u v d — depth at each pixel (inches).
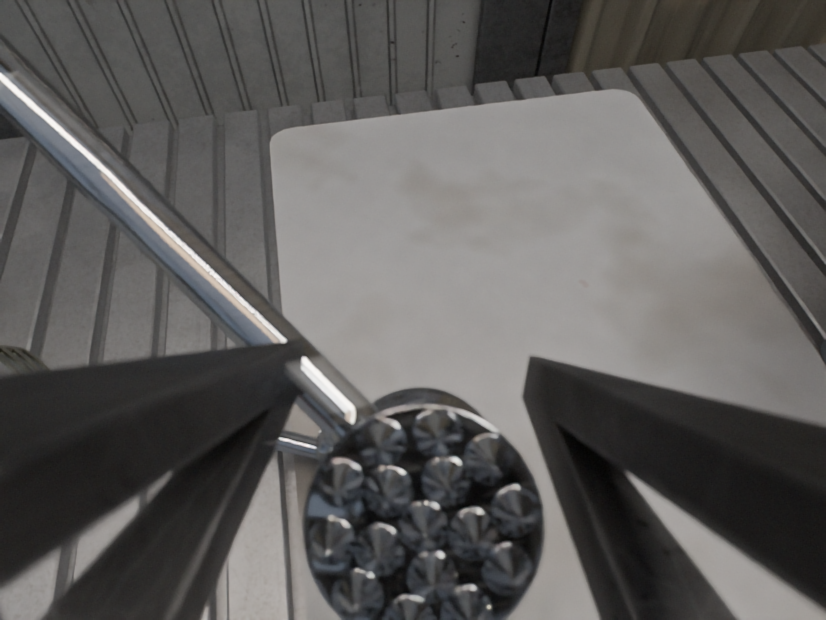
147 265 15.69
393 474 3.59
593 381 3.29
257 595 10.97
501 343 14.10
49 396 2.03
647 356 13.89
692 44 30.78
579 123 19.08
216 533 2.96
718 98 20.11
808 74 20.97
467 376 13.56
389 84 29.19
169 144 18.89
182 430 2.41
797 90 20.39
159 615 2.55
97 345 14.60
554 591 10.89
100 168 4.38
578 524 3.35
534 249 15.87
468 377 13.55
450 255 15.74
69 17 23.75
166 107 27.84
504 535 3.61
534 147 18.37
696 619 2.73
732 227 16.54
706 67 21.51
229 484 3.17
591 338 14.18
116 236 16.94
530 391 4.28
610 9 28.18
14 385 2.12
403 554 3.61
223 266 4.45
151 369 2.67
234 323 4.35
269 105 28.92
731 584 10.97
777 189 17.46
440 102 19.99
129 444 2.01
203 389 2.58
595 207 16.81
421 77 29.19
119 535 2.87
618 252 15.81
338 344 14.07
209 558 2.91
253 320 4.35
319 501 3.62
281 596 10.96
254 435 3.48
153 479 2.21
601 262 15.60
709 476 2.17
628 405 2.80
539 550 3.59
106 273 15.86
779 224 16.61
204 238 4.56
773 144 18.91
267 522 11.75
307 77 28.02
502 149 18.31
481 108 19.55
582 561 3.29
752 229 16.50
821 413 13.03
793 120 19.78
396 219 16.52
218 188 18.13
